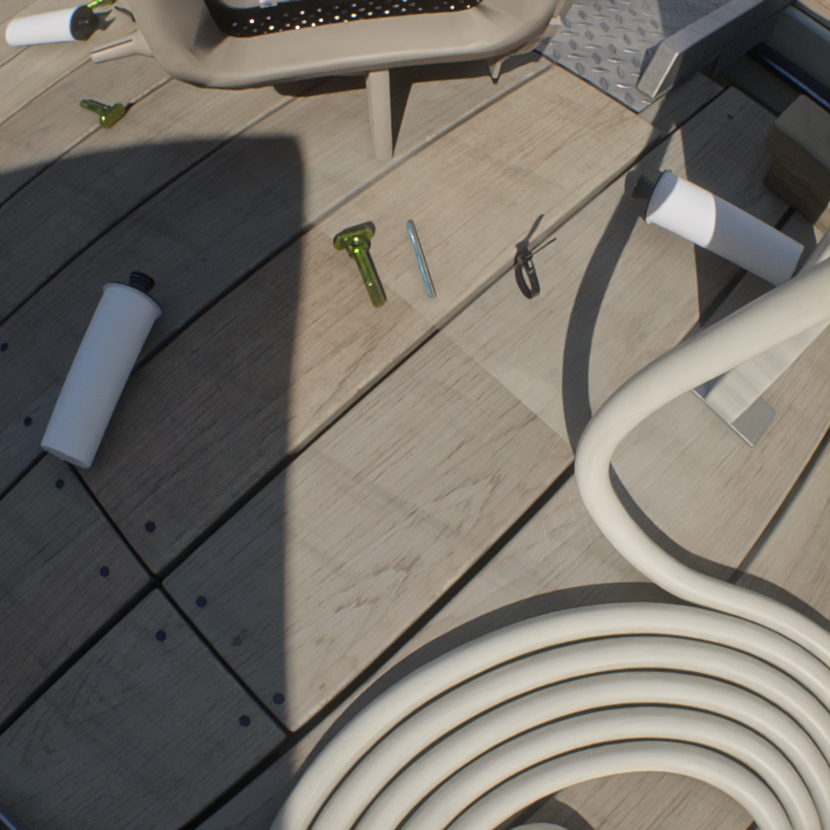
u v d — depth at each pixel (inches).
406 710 15.42
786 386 19.34
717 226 19.22
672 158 22.88
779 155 20.81
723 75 36.17
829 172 19.43
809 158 19.76
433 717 15.24
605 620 16.05
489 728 15.11
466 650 15.92
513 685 15.52
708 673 15.71
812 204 21.21
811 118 20.15
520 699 15.63
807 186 20.84
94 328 18.05
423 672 15.73
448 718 15.23
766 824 13.79
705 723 14.94
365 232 20.64
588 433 14.41
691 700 15.27
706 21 23.61
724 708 15.14
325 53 17.21
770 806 13.88
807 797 13.89
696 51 23.62
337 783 14.97
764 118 24.15
